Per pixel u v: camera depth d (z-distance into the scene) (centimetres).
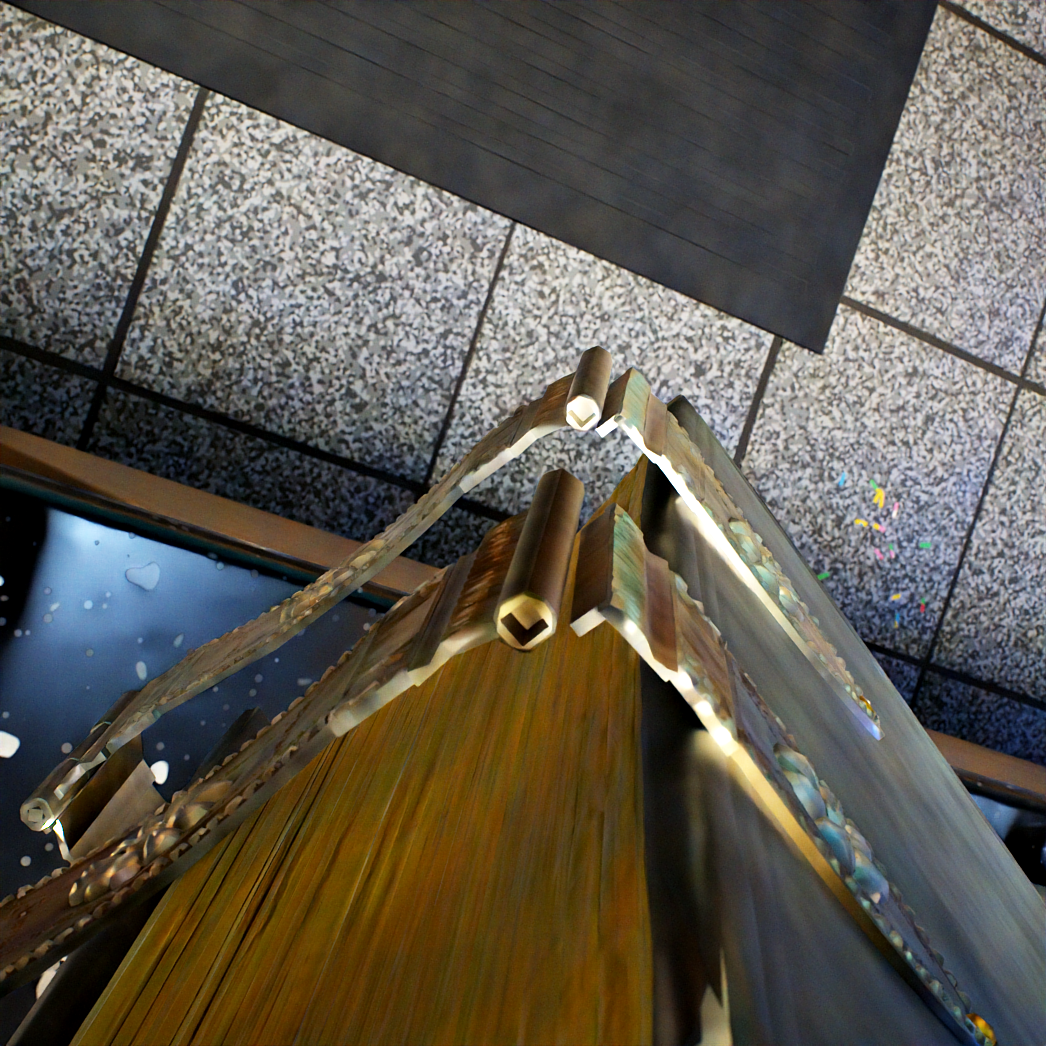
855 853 10.0
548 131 123.4
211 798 10.4
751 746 9.3
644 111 126.3
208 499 94.9
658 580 10.6
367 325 120.3
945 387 141.3
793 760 10.1
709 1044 6.0
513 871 10.7
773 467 135.5
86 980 14.0
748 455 134.4
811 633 16.0
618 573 9.5
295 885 14.4
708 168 129.2
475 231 122.6
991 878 17.2
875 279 137.0
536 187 123.8
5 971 9.8
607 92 124.9
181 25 112.0
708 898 7.0
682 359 130.9
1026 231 142.5
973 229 140.2
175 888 15.9
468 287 123.0
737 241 131.1
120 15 110.3
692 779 8.3
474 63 120.4
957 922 13.3
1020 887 18.8
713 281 130.7
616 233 126.9
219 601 34.5
